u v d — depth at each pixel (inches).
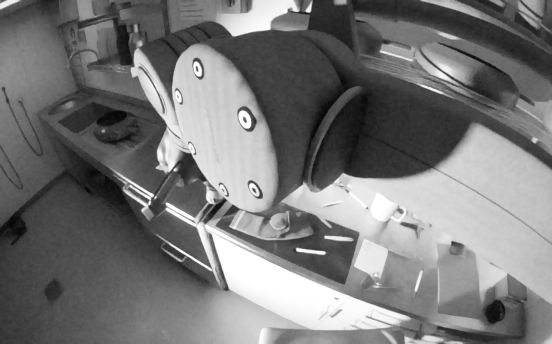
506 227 2.50
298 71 3.11
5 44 40.67
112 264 59.70
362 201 38.03
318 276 27.87
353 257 29.95
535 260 2.07
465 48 21.82
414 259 29.22
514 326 17.12
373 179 4.31
